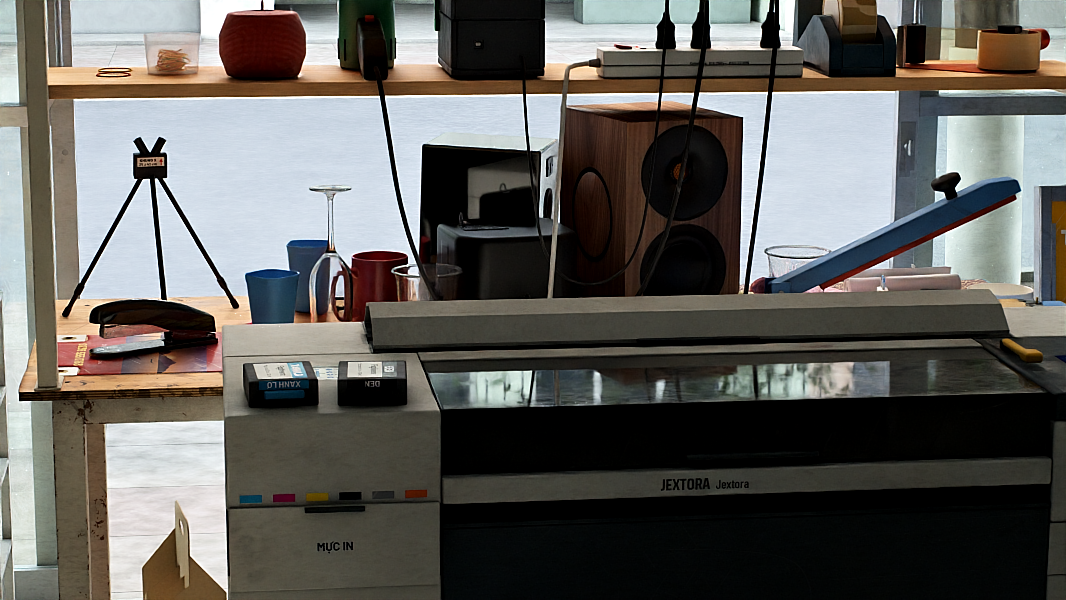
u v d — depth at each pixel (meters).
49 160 2.881
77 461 2.979
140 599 4.789
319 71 3.066
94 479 3.495
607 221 3.270
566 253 3.152
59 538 2.995
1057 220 4.468
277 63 2.941
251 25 2.929
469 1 2.948
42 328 2.919
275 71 2.945
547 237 3.137
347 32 3.078
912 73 3.083
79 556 3.003
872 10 3.042
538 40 2.970
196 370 3.042
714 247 3.284
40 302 2.913
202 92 2.915
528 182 3.344
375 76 2.955
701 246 3.277
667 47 3.008
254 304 3.162
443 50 3.054
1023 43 3.079
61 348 3.166
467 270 3.128
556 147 3.458
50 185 2.888
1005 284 3.319
